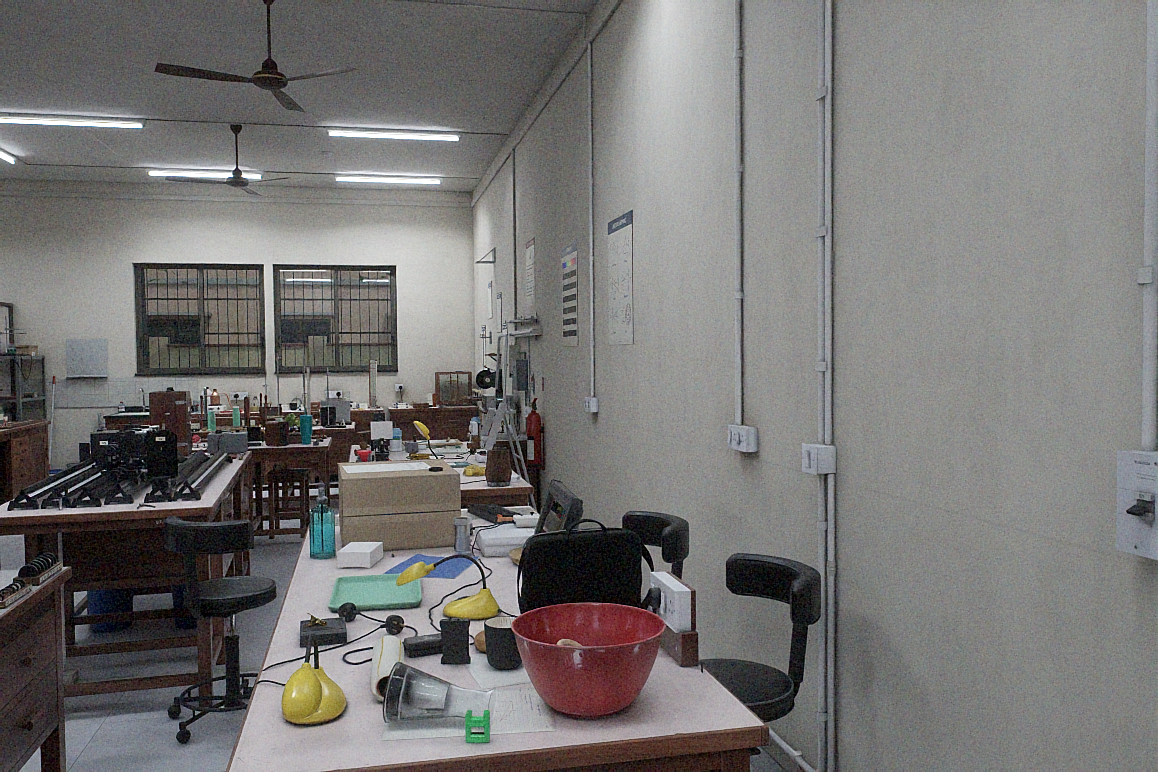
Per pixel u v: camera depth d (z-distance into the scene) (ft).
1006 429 6.693
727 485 11.916
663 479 14.497
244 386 37.370
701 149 12.616
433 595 8.192
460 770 4.893
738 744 5.235
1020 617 6.583
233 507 18.597
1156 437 5.375
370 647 6.717
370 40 20.085
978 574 7.030
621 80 16.434
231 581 12.801
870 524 8.532
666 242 14.147
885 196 8.190
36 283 35.584
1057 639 6.232
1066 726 6.166
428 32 19.620
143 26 19.096
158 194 36.423
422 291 38.787
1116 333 5.696
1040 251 6.324
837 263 9.042
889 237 8.139
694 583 13.195
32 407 35.680
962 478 7.198
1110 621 5.783
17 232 35.380
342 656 6.564
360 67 21.971
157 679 13.095
